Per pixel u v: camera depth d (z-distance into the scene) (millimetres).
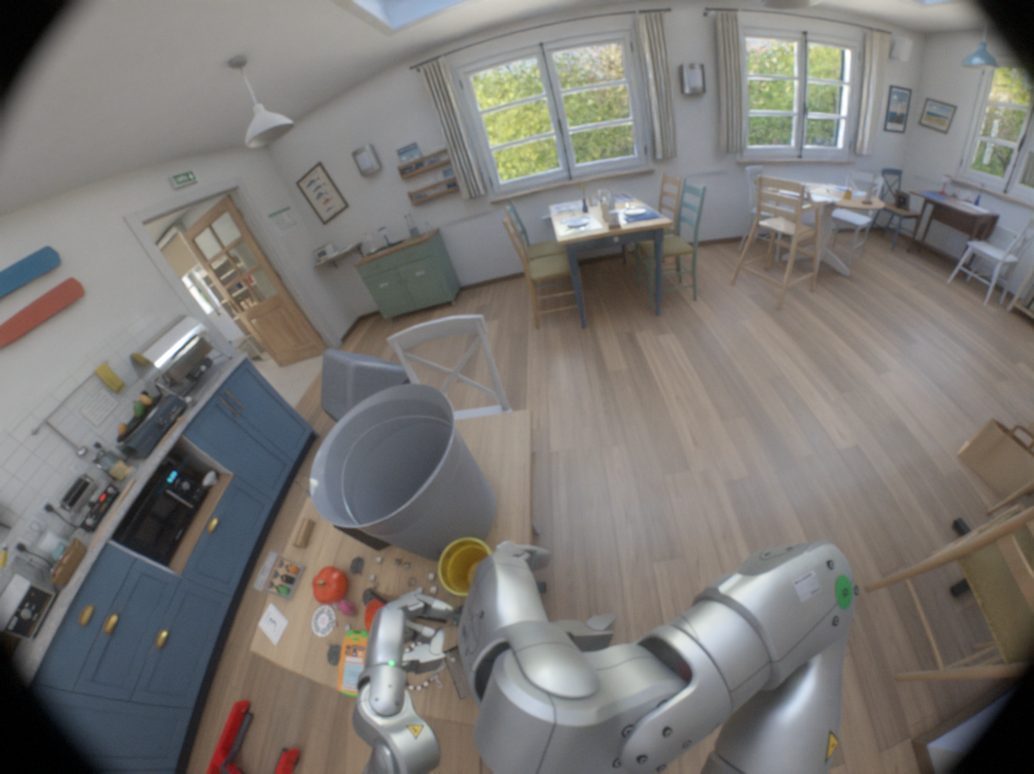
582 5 1502
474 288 3410
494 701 81
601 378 1849
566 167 2495
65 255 701
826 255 1995
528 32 1706
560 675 88
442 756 405
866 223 1769
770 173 2300
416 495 364
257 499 1447
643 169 2461
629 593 955
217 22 533
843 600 98
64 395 713
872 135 1648
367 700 180
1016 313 921
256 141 1168
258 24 684
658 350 1900
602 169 2496
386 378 1187
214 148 1585
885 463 894
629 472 1343
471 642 143
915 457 833
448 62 1869
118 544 661
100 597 484
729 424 1361
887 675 394
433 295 3041
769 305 1936
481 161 2481
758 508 1023
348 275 3279
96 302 907
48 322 640
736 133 2016
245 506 1358
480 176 2533
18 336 477
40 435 566
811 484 997
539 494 1380
